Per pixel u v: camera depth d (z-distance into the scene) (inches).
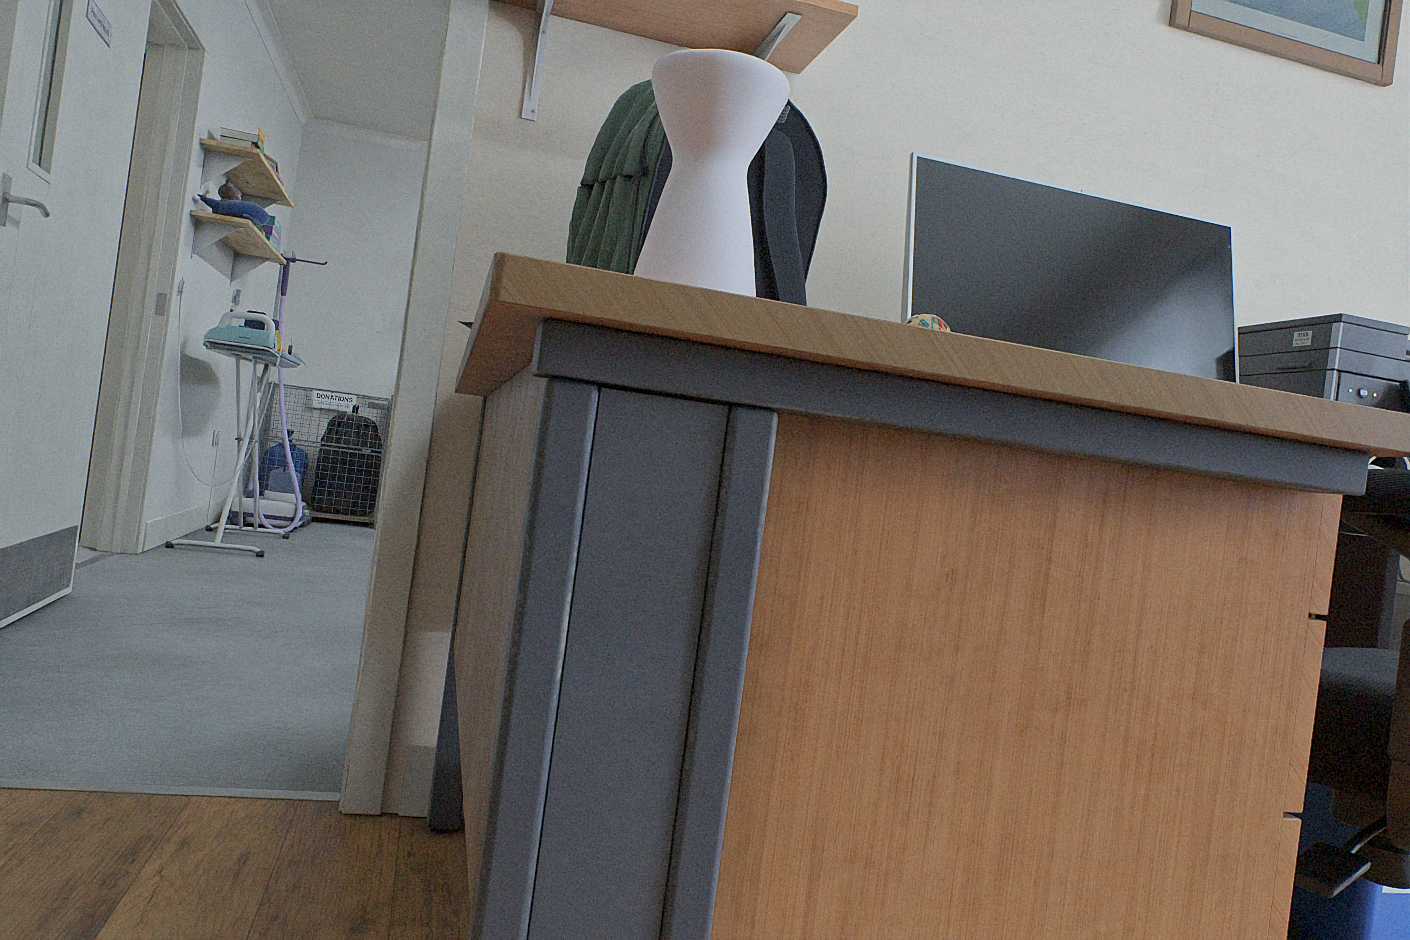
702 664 22.23
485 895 21.15
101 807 60.81
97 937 46.37
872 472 24.59
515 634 21.20
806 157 59.27
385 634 65.01
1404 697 32.61
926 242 62.27
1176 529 26.85
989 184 64.35
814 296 72.48
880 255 73.69
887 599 24.78
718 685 22.30
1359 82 84.20
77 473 117.16
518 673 21.18
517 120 66.87
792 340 21.27
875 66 73.20
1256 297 82.16
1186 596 26.98
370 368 264.18
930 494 25.00
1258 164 81.86
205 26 159.38
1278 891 28.11
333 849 59.19
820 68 72.14
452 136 65.24
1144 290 66.26
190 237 166.97
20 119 87.58
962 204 63.51
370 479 247.06
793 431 24.04
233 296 175.72
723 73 26.20
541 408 21.36
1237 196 81.43
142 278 157.33
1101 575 26.30
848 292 73.14
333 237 261.01
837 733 24.54
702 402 22.21
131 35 115.47
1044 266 64.40
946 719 25.27
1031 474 25.70
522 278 19.82
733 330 20.94
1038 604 25.85
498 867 21.18
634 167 53.57
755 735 24.00
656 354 21.54
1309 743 28.24
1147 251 66.91
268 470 240.67
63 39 95.76
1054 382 22.89
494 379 45.20
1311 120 83.07
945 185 63.41
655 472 21.97
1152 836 26.91
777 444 23.95
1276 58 82.03
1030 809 25.95
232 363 212.30
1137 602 26.60
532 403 30.12
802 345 21.33
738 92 26.43
